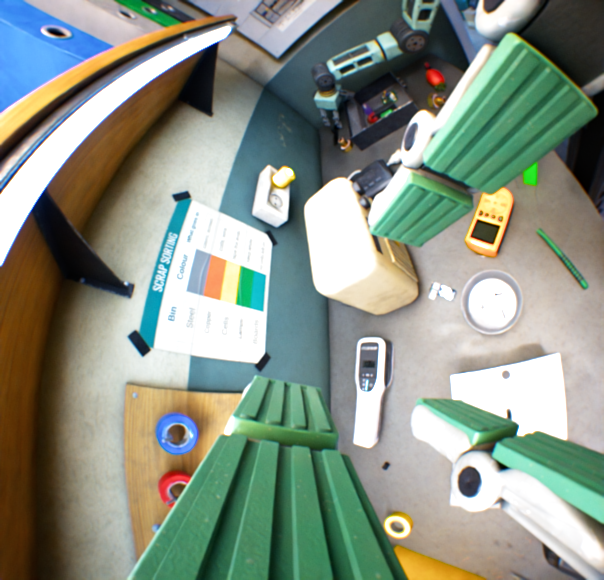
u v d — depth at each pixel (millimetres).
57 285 190
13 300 91
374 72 692
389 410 407
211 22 216
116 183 297
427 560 195
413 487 304
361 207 350
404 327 443
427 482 291
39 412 136
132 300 289
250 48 592
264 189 509
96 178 214
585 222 199
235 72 654
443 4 339
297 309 540
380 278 320
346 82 752
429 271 434
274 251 541
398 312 464
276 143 690
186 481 212
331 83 552
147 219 335
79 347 210
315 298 599
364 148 685
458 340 354
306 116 927
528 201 293
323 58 650
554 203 249
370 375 407
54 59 64
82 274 228
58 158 82
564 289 223
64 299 208
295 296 548
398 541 259
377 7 416
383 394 401
